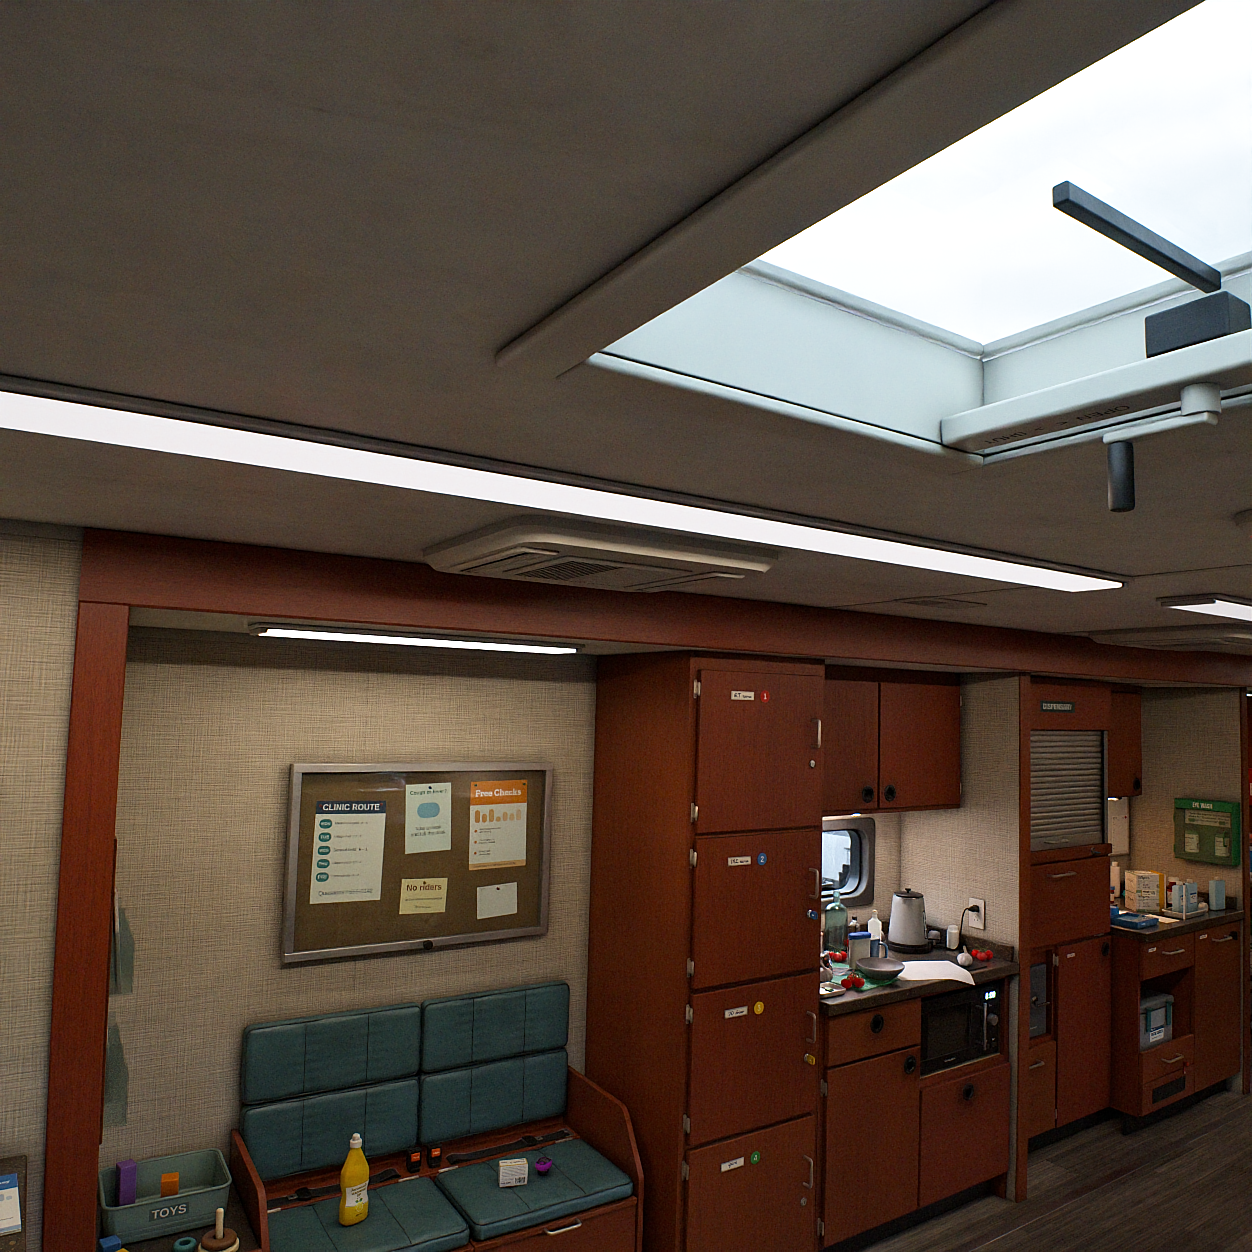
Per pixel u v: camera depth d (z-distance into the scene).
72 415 0.998
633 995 2.915
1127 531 1.584
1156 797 4.933
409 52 0.456
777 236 0.599
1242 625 3.026
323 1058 2.623
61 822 1.781
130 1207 2.125
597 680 3.240
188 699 2.536
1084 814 4.108
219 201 0.600
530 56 0.457
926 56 0.436
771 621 2.784
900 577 2.213
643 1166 2.802
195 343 0.849
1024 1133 3.465
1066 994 3.914
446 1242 2.349
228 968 2.548
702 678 2.786
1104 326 1.022
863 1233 3.128
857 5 0.415
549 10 0.425
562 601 2.401
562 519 1.619
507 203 0.598
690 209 0.599
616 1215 2.637
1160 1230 3.227
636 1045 2.881
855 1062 3.049
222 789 2.570
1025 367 1.105
